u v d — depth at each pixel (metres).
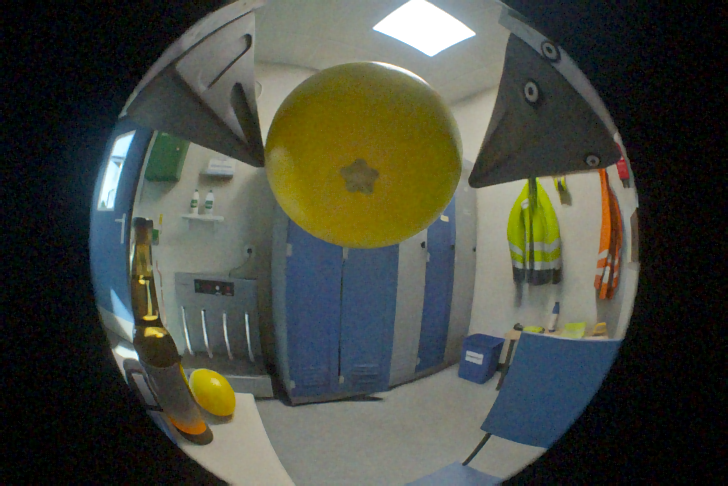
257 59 1.412
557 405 0.155
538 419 0.176
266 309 1.561
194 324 1.184
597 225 0.875
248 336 1.305
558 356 0.219
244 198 1.502
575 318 0.987
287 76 1.614
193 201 1.222
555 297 1.212
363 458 0.683
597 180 0.824
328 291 1.258
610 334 0.532
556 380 0.196
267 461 0.112
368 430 0.951
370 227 0.060
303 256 1.197
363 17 1.020
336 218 0.058
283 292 1.185
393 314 1.311
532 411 0.205
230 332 1.323
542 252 1.268
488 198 1.860
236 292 1.371
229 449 0.104
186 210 1.269
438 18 0.894
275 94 1.576
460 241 1.794
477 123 1.912
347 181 0.052
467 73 1.573
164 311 1.096
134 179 0.935
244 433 0.150
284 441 0.737
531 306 1.403
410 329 1.530
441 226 1.685
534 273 1.256
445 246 1.701
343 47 1.435
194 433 0.083
